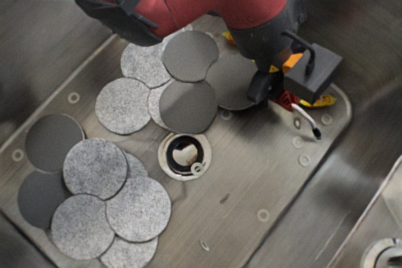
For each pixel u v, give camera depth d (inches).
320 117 24.04
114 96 23.53
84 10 13.70
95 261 21.08
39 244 21.18
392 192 12.44
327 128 23.85
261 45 16.98
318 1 19.72
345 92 24.35
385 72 20.05
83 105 23.62
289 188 22.70
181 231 21.76
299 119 23.94
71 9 19.92
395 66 19.13
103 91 23.59
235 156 23.11
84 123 23.30
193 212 22.09
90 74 24.21
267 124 23.76
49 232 21.11
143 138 23.19
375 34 18.69
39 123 22.54
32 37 18.81
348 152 19.45
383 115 18.50
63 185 21.58
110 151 21.69
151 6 13.81
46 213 21.09
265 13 15.70
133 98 23.54
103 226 20.87
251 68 23.72
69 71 23.67
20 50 18.68
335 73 17.71
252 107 24.03
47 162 21.91
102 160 21.55
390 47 18.63
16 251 18.56
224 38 25.31
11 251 18.12
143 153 22.93
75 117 23.38
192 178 22.58
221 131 23.51
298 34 23.15
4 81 19.15
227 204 22.30
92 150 21.61
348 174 16.81
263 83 19.01
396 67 19.08
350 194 14.73
